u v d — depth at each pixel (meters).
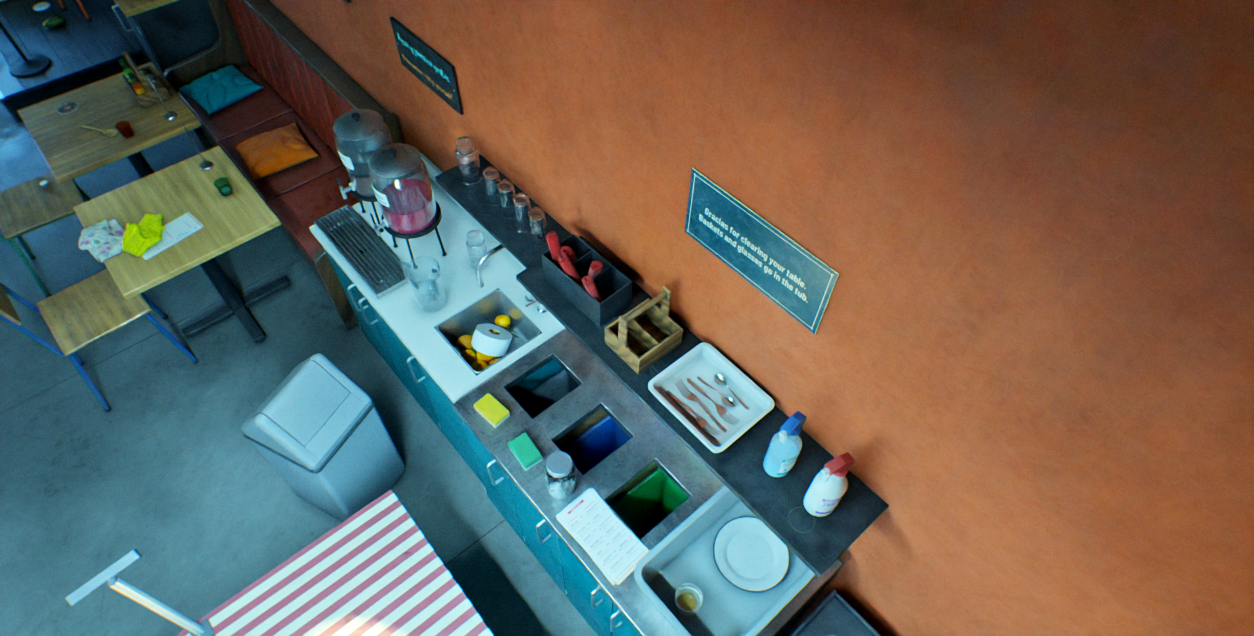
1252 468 1.050
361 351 3.800
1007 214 1.142
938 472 1.612
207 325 3.845
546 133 2.218
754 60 1.390
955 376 1.416
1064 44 0.947
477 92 2.451
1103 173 0.995
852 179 1.355
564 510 2.281
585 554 2.199
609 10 1.657
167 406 3.592
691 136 1.667
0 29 5.301
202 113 4.300
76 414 3.562
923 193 1.247
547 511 2.282
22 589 3.047
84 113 3.826
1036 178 1.074
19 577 3.078
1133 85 0.910
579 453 2.740
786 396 1.940
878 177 1.305
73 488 3.325
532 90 2.143
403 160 2.611
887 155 1.264
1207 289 0.969
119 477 3.359
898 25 1.117
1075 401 1.228
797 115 1.378
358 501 3.087
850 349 1.625
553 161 2.281
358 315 3.513
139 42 4.828
